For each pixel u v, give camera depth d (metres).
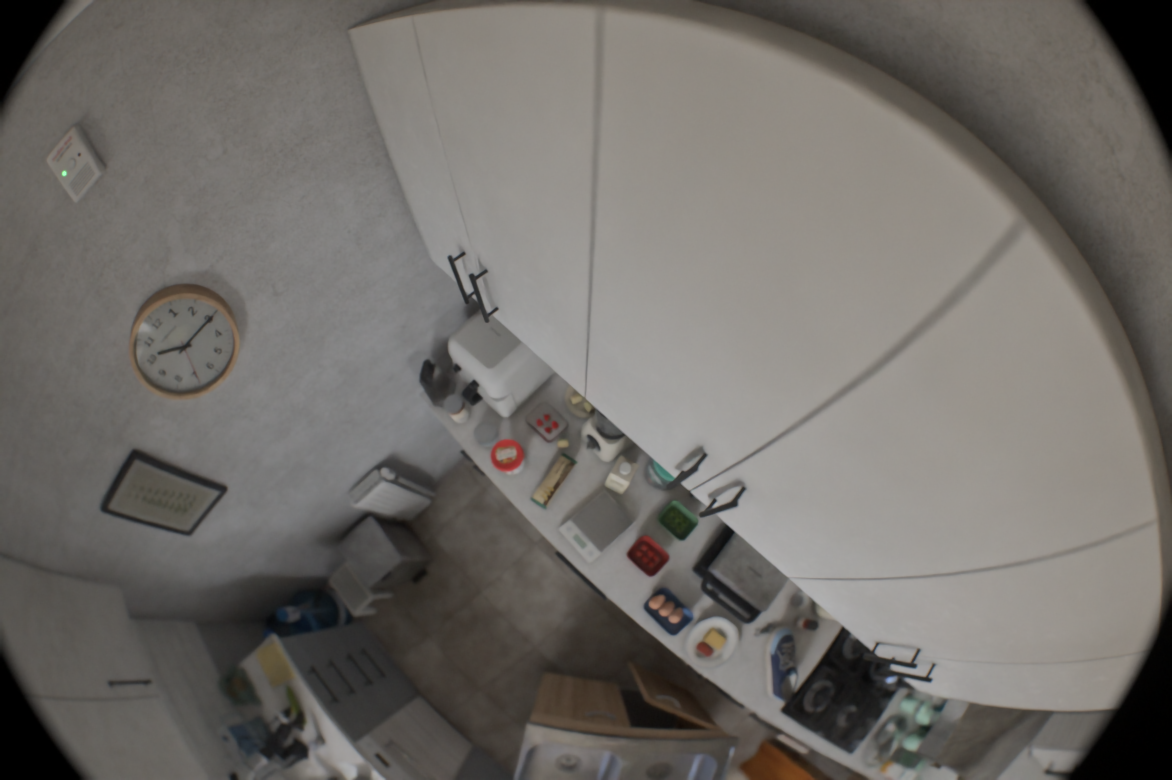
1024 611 0.120
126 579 0.453
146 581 0.548
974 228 0.101
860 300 0.196
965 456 0.171
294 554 1.322
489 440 1.276
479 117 0.360
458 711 1.447
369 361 1.075
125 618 0.356
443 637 1.673
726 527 1.117
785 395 0.319
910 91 0.179
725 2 0.281
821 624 0.950
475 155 0.430
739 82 0.156
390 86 0.436
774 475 0.420
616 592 1.067
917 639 0.326
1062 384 0.078
